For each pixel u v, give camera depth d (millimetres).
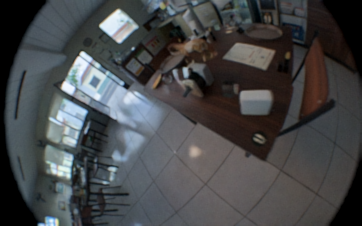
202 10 1257
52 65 903
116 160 1908
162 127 1521
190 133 1224
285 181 491
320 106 109
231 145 917
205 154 1019
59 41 816
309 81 184
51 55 683
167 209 916
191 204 834
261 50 311
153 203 1036
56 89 1492
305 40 535
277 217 365
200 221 694
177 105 432
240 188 693
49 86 1255
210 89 375
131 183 1384
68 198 1647
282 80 229
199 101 379
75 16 717
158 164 1273
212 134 1073
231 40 439
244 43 380
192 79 333
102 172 2154
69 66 1585
